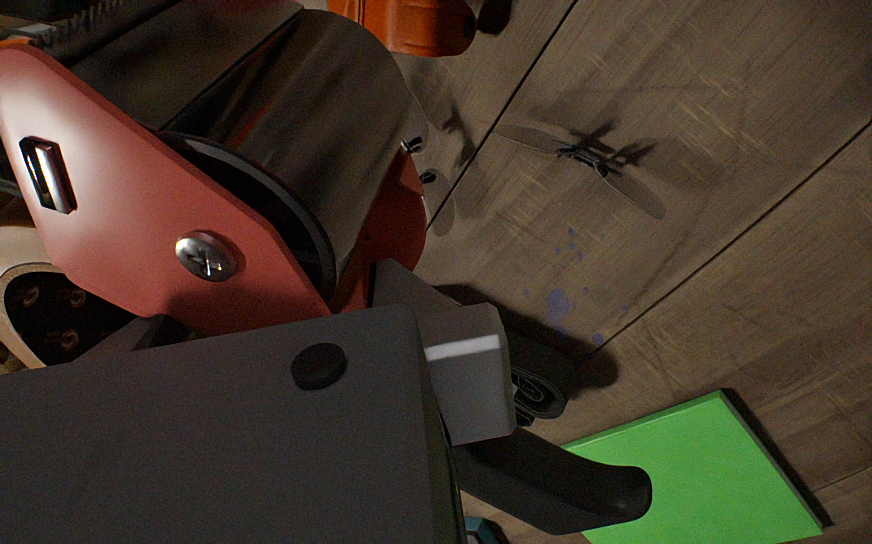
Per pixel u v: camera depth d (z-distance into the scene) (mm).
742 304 336
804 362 331
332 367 52
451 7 302
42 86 60
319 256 81
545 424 486
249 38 87
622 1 287
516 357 416
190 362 59
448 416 84
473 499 609
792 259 306
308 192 71
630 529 481
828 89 254
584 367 430
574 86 325
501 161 377
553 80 330
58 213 77
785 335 330
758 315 334
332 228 75
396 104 105
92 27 71
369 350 56
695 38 277
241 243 75
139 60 73
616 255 367
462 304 465
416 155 412
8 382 61
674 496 433
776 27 254
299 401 51
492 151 377
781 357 338
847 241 284
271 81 78
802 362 332
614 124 324
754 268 321
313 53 89
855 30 234
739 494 397
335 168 79
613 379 420
